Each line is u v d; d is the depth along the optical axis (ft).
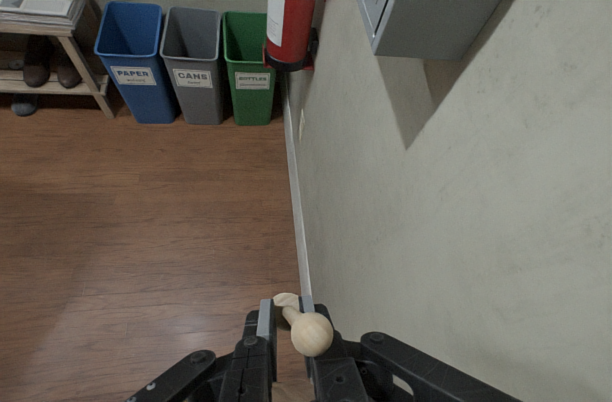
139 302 3.788
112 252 4.010
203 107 4.774
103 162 4.572
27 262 3.809
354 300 2.127
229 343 3.727
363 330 1.973
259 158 5.007
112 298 3.765
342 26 2.177
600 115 0.609
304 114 3.724
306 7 2.513
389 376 0.352
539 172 0.741
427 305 1.237
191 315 3.806
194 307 3.852
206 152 4.912
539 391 0.761
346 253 2.269
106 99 4.665
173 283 3.945
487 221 0.909
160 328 3.693
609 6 0.587
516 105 0.797
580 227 0.653
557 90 0.691
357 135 1.956
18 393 3.229
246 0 4.517
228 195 4.624
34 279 3.735
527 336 0.789
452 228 1.067
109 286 3.821
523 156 0.782
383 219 1.618
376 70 1.639
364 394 0.257
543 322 0.744
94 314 3.659
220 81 4.723
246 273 4.137
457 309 1.056
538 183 0.744
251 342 0.366
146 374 3.465
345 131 2.193
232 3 4.534
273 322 0.439
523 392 0.807
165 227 4.262
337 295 2.551
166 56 3.916
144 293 3.842
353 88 1.999
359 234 1.984
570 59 0.661
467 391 0.274
